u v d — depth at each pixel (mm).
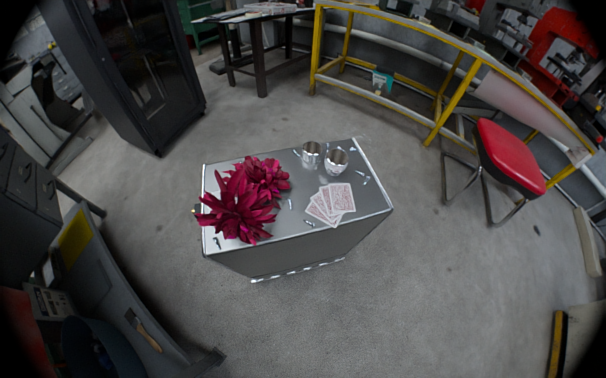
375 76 1163
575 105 421
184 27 1800
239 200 250
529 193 566
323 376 535
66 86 1451
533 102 577
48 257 450
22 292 114
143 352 378
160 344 406
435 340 592
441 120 1022
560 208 1014
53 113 1116
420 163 1141
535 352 435
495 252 808
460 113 1205
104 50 448
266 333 621
